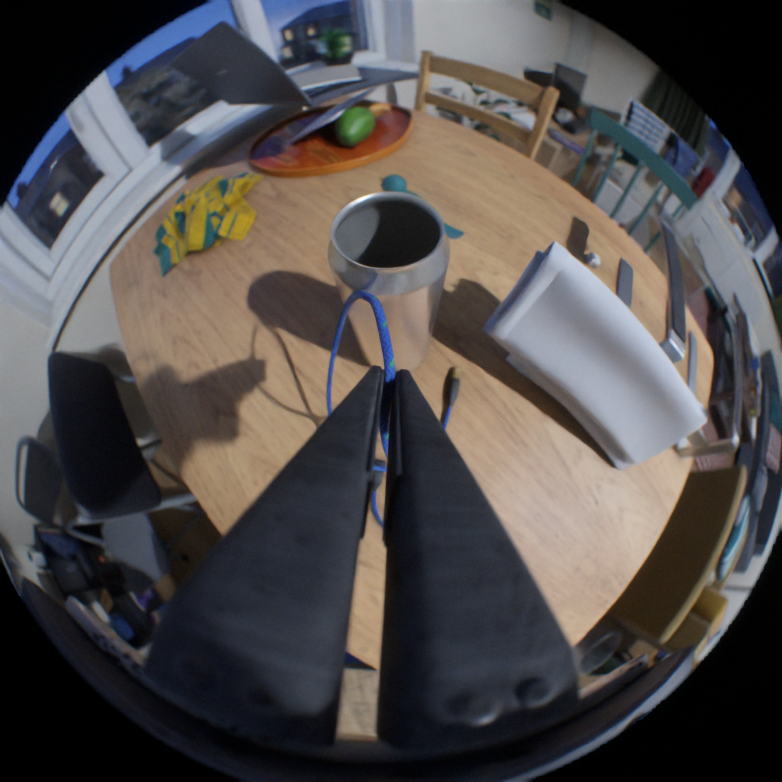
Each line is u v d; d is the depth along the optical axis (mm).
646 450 193
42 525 341
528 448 260
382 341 103
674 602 294
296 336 299
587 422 237
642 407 176
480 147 374
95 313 456
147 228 388
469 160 362
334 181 358
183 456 275
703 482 554
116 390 438
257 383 290
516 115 784
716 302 977
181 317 319
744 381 491
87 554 569
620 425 197
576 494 244
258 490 264
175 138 370
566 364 200
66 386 280
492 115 450
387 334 104
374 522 253
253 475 268
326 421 67
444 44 409
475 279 304
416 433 67
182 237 346
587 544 228
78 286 336
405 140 377
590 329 169
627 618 468
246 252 334
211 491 265
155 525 953
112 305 501
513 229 321
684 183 240
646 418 178
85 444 273
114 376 482
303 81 253
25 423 277
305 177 367
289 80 175
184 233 328
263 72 158
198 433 281
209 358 301
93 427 315
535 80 754
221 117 421
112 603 505
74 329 405
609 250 312
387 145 372
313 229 334
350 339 295
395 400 89
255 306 312
